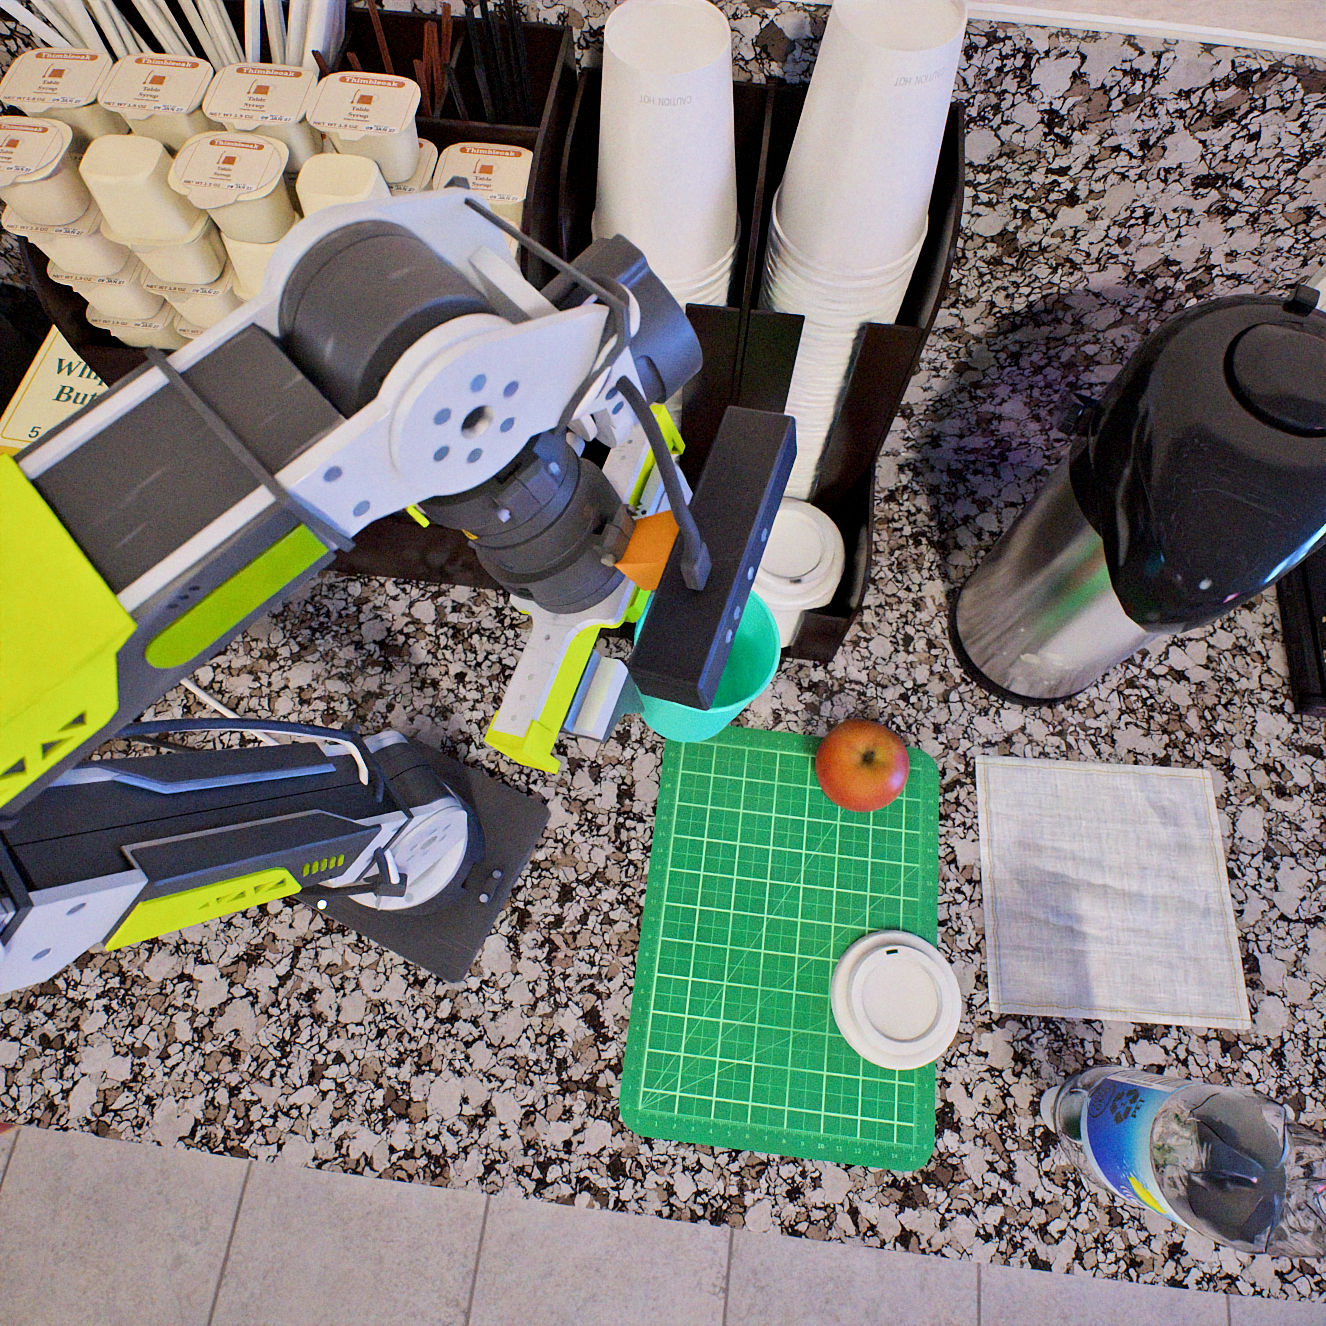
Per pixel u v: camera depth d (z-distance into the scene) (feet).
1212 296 1.826
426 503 0.983
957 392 2.216
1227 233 1.678
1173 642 2.285
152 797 1.132
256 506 0.704
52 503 0.722
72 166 1.284
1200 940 2.003
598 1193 1.807
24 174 1.220
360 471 0.755
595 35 1.473
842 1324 4.179
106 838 1.030
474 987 1.954
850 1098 1.871
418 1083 1.880
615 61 1.253
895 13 1.214
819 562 2.010
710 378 1.735
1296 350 1.285
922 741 2.178
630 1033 1.916
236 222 1.267
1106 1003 1.950
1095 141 1.538
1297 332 1.301
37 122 1.259
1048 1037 1.926
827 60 1.236
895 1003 1.904
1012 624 1.952
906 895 2.031
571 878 2.045
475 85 1.541
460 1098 1.870
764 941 1.990
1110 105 1.474
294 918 2.005
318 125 1.262
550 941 1.993
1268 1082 1.896
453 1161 1.826
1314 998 1.961
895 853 2.067
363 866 1.519
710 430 1.900
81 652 0.664
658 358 0.988
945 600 2.323
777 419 1.091
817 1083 1.882
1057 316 1.934
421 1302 4.195
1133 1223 1.795
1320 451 1.251
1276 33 1.383
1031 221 1.711
